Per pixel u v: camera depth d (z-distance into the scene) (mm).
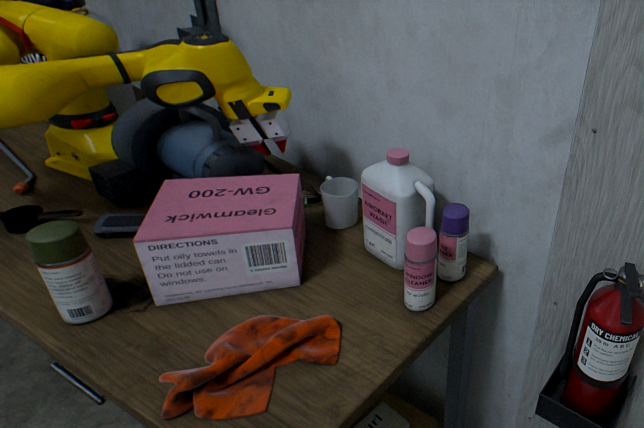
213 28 1294
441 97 1114
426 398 1687
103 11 1522
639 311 955
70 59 905
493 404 1536
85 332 841
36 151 1199
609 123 919
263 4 1222
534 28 951
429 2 1024
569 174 1003
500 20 973
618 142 928
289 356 882
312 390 843
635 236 1000
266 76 1331
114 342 838
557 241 1090
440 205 1261
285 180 1063
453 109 1114
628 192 964
